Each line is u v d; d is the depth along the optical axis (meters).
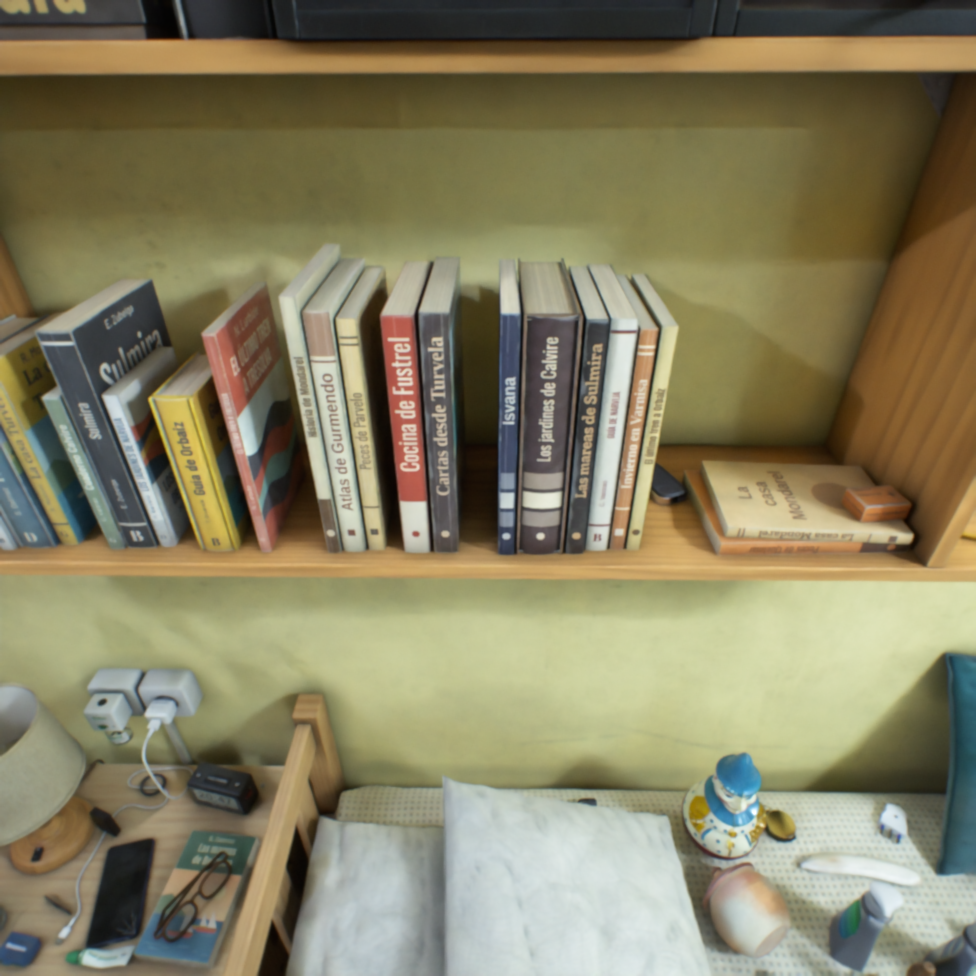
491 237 0.675
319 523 0.685
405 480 0.593
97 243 0.685
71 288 0.714
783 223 0.663
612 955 0.805
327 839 1.016
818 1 0.382
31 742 0.908
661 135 0.618
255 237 0.679
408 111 0.609
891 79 0.589
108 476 0.600
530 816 0.929
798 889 1.024
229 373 0.541
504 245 0.680
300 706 1.082
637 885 0.884
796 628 1.015
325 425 0.561
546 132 0.618
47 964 0.927
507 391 0.534
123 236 0.680
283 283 0.707
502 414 0.547
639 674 1.087
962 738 1.026
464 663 1.077
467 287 0.706
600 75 0.590
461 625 1.023
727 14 0.384
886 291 0.688
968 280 0.568
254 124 0.618
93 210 0.666
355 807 1.138
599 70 0.392
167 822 1.098
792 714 1.145
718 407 0.788
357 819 1.119
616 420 0.558
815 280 0.696
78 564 0.634
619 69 0.392
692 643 1.040
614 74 0.590
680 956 0.829
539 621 1.015
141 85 0.600
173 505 0.650
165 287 0.712
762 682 1.094
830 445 0.801
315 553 0.644
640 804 1.145
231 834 1.059
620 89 0.596
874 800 1.156
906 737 1.180
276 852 0.906
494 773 1.271
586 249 0.681
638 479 0.597
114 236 0.680
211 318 0.732
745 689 1.106
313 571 0.635
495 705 1.143
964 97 0.574
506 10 0.365
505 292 0.541
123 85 0.600
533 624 1.019
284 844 0.940
